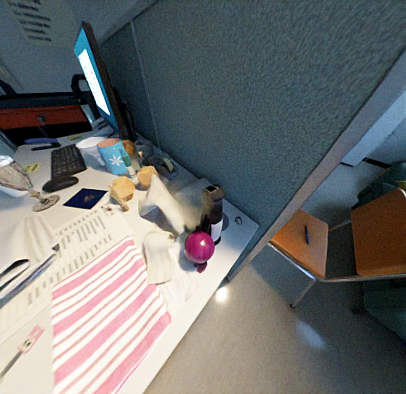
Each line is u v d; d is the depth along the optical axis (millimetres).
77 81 812
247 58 205
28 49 1225
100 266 255
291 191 253
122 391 158
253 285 834
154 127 629
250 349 625
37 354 175
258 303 764
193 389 532
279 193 276
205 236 256
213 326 684
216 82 268
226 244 317
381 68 121
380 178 1114
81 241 303
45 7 1180
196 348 622
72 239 306
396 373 569
